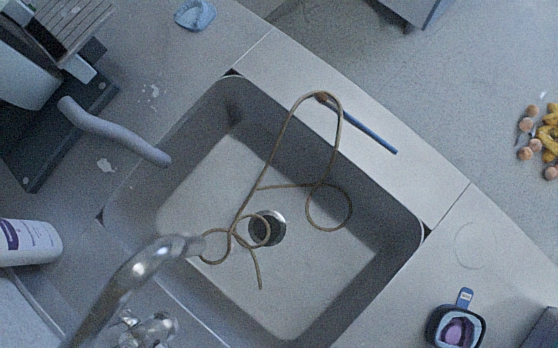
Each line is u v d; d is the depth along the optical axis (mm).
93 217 518
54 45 400
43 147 498
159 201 684
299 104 536
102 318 204
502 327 507
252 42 546
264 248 700
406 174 527
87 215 518
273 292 692
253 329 636
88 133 531
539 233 1422
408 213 541
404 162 529
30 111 482
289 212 706
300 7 1509
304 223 705
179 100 536
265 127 721
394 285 512
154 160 534
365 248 701
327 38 1494
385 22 1505
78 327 202
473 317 479
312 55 544
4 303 390
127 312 430
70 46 399
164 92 537
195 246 276
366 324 507
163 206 705
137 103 535
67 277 509
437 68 1486
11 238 391
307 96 530
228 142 718
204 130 631
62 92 507
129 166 526
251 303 690
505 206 1432
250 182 711
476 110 1470
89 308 205
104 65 542
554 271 515
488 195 1435
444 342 495
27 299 436
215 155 716
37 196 520
